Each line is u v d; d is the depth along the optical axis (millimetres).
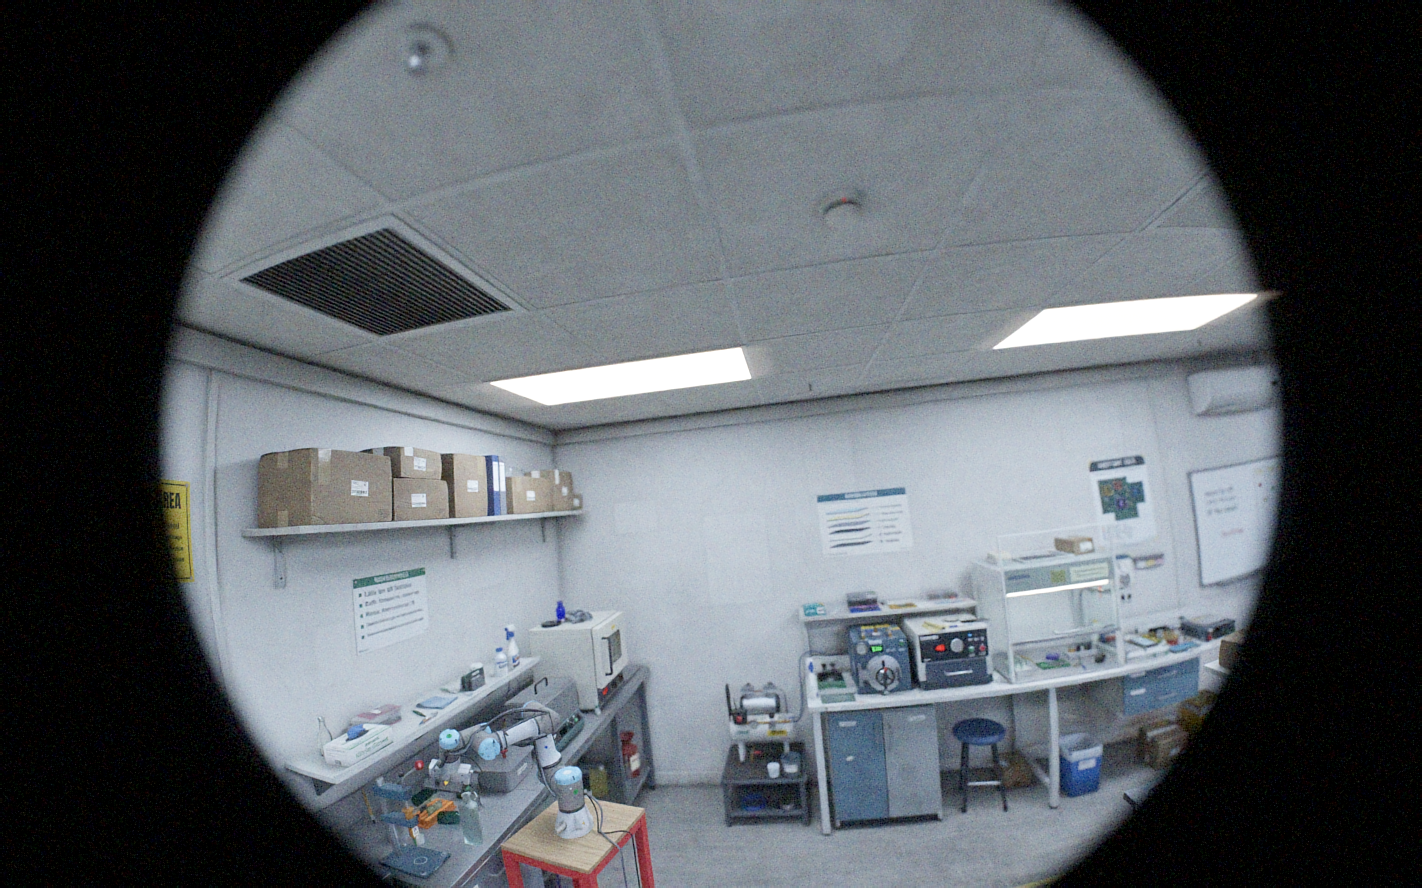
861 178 986
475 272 1200
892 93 752
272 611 1397
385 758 1729
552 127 764
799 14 597
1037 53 654
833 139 861
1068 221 1193
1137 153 892
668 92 718
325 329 1400
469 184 869
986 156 921
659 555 3398
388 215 910
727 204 1043
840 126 828
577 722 2295
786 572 3262
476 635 2466
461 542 2462
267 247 928
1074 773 2372
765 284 1466
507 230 1045
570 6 551
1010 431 3166
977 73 707
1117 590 2428
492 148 790
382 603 1884
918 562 3151
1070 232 1254
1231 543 2818
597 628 2599
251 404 1420
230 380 1345
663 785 3170
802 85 728
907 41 646
